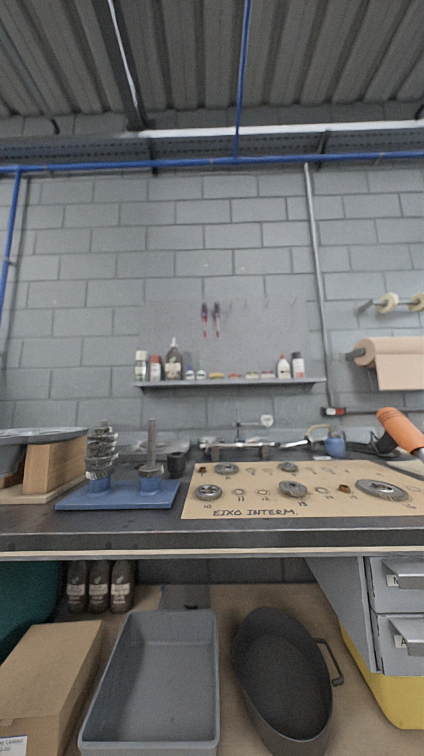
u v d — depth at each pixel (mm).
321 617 772
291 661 641
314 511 381
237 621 764
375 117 1327
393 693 511
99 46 1105
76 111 1370
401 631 329
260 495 450
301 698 561
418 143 1226
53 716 467
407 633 326
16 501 438
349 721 522
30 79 1040
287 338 1092
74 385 1093
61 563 912
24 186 1289
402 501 410
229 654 665
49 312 1159
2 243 1230
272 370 1067
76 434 520
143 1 984
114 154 1247
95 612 800
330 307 1136
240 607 816
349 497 432
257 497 441
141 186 1276
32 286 1184
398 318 1120
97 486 442
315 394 1069
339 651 667
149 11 1015
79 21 1048
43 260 1208
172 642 699
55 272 1195
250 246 1201
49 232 1236
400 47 1130
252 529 334
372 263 1173
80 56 1136
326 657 652
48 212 1257
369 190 1248
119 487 479
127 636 691
